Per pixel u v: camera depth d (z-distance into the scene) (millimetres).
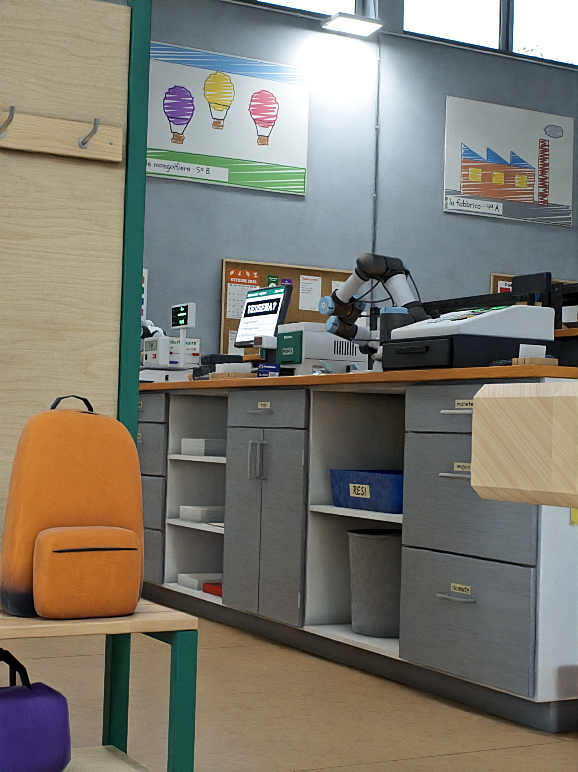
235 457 4774
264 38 11270
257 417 4631
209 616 5068
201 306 10951
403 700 3623
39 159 2536
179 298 10858
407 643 3735
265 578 4526
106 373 2594
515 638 3306
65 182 2560
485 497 284
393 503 3970
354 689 3758
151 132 10753
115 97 2612
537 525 3279
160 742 3060
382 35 11838
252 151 11189
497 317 3783
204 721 3292
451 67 12191
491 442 278
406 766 2906
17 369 2509
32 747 2275
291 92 11377
